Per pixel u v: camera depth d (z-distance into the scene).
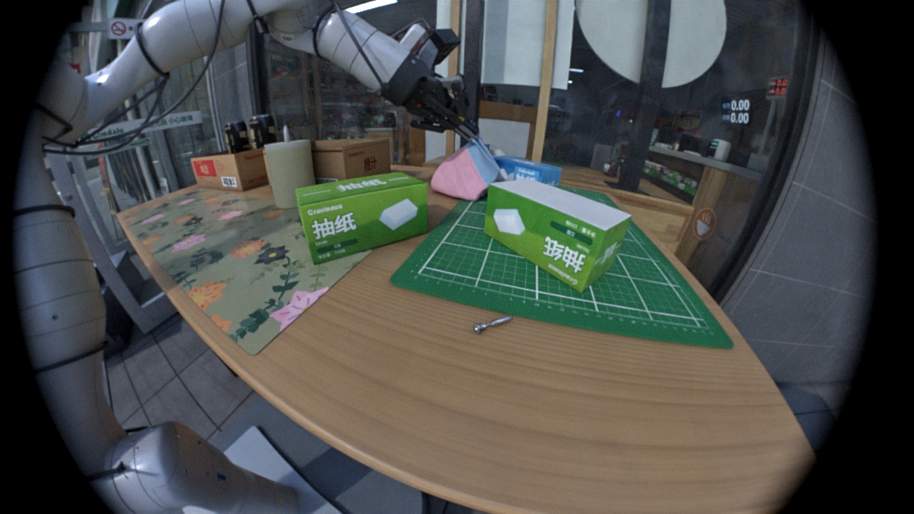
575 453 0.077
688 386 0.094
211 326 0.125
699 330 0.128
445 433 0.090
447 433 0.090
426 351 0.132
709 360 0.106
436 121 0.329
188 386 0.583
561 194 0.221
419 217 0.255
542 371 0.119
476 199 0.369
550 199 0.203
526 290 0.181
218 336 0.119
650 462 0.065
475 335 0.144
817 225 0.284
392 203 0.228
